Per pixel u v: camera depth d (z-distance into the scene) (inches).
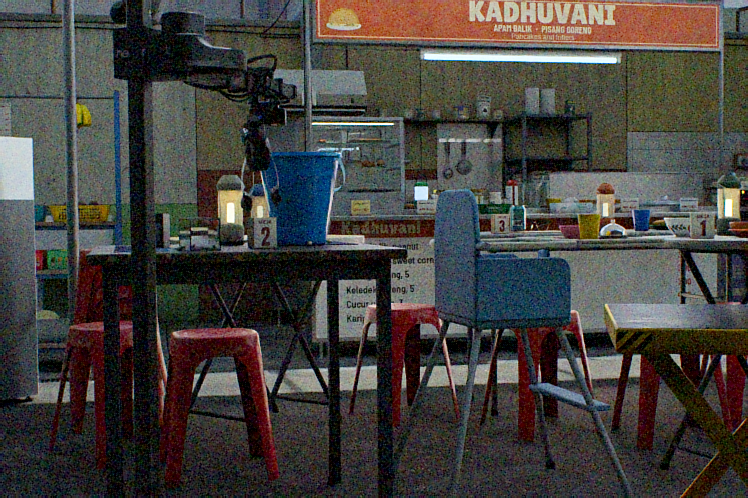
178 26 78.77
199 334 130.72
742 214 343.90
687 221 128.70
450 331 240.15
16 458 141.48
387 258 99.08
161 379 160.41
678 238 124.56
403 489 123.34
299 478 129.03
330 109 311.04
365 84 330.68
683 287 188.67
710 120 355.28
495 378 167.03
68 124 172.16
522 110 341.56
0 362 179.26
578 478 127.53
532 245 110.91
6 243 179.82
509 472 130.85
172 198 319.83
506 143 339.39
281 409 175.04
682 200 246.61
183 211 320.64
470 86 337.69
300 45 319.83
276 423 163.31
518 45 239.22
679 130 353.10
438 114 330.43
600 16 242.98
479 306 111.13
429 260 238.51
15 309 181.42
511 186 241.84
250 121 101.32
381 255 98.87
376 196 240.70
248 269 97.62
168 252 95.66
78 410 157.22
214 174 322.14
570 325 152.63
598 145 347.38
